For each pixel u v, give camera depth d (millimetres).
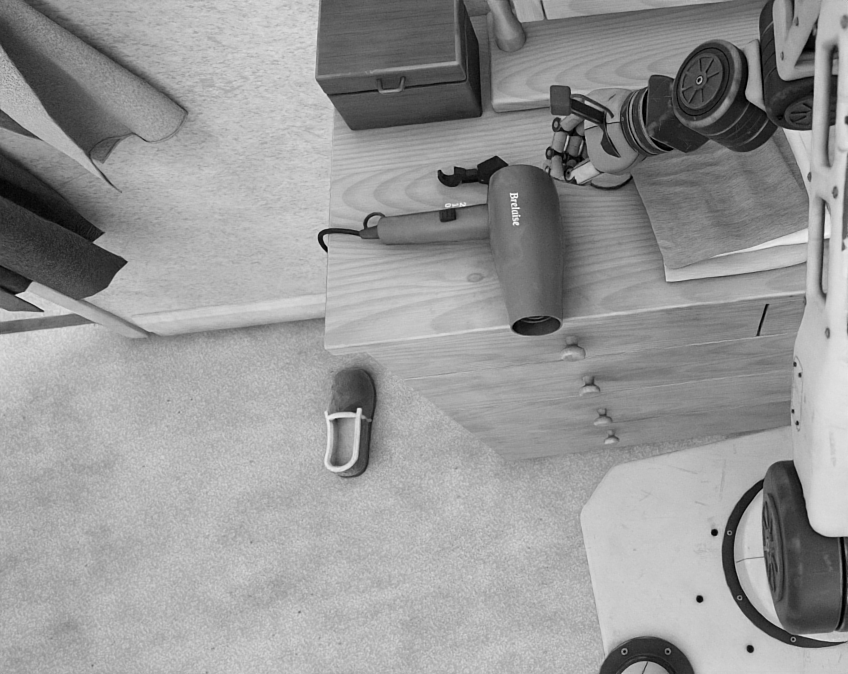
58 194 1139
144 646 1438
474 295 758
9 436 1588
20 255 1045
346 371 1589
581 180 676
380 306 755
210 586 1477
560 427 1264
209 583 1479
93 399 1616
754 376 1109
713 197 764
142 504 1535
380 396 1614
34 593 1474
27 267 1066
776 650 590
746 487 636
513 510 1525
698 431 1443
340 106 788
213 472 1557
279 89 994
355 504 1532
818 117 345
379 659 1427
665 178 775
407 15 774
